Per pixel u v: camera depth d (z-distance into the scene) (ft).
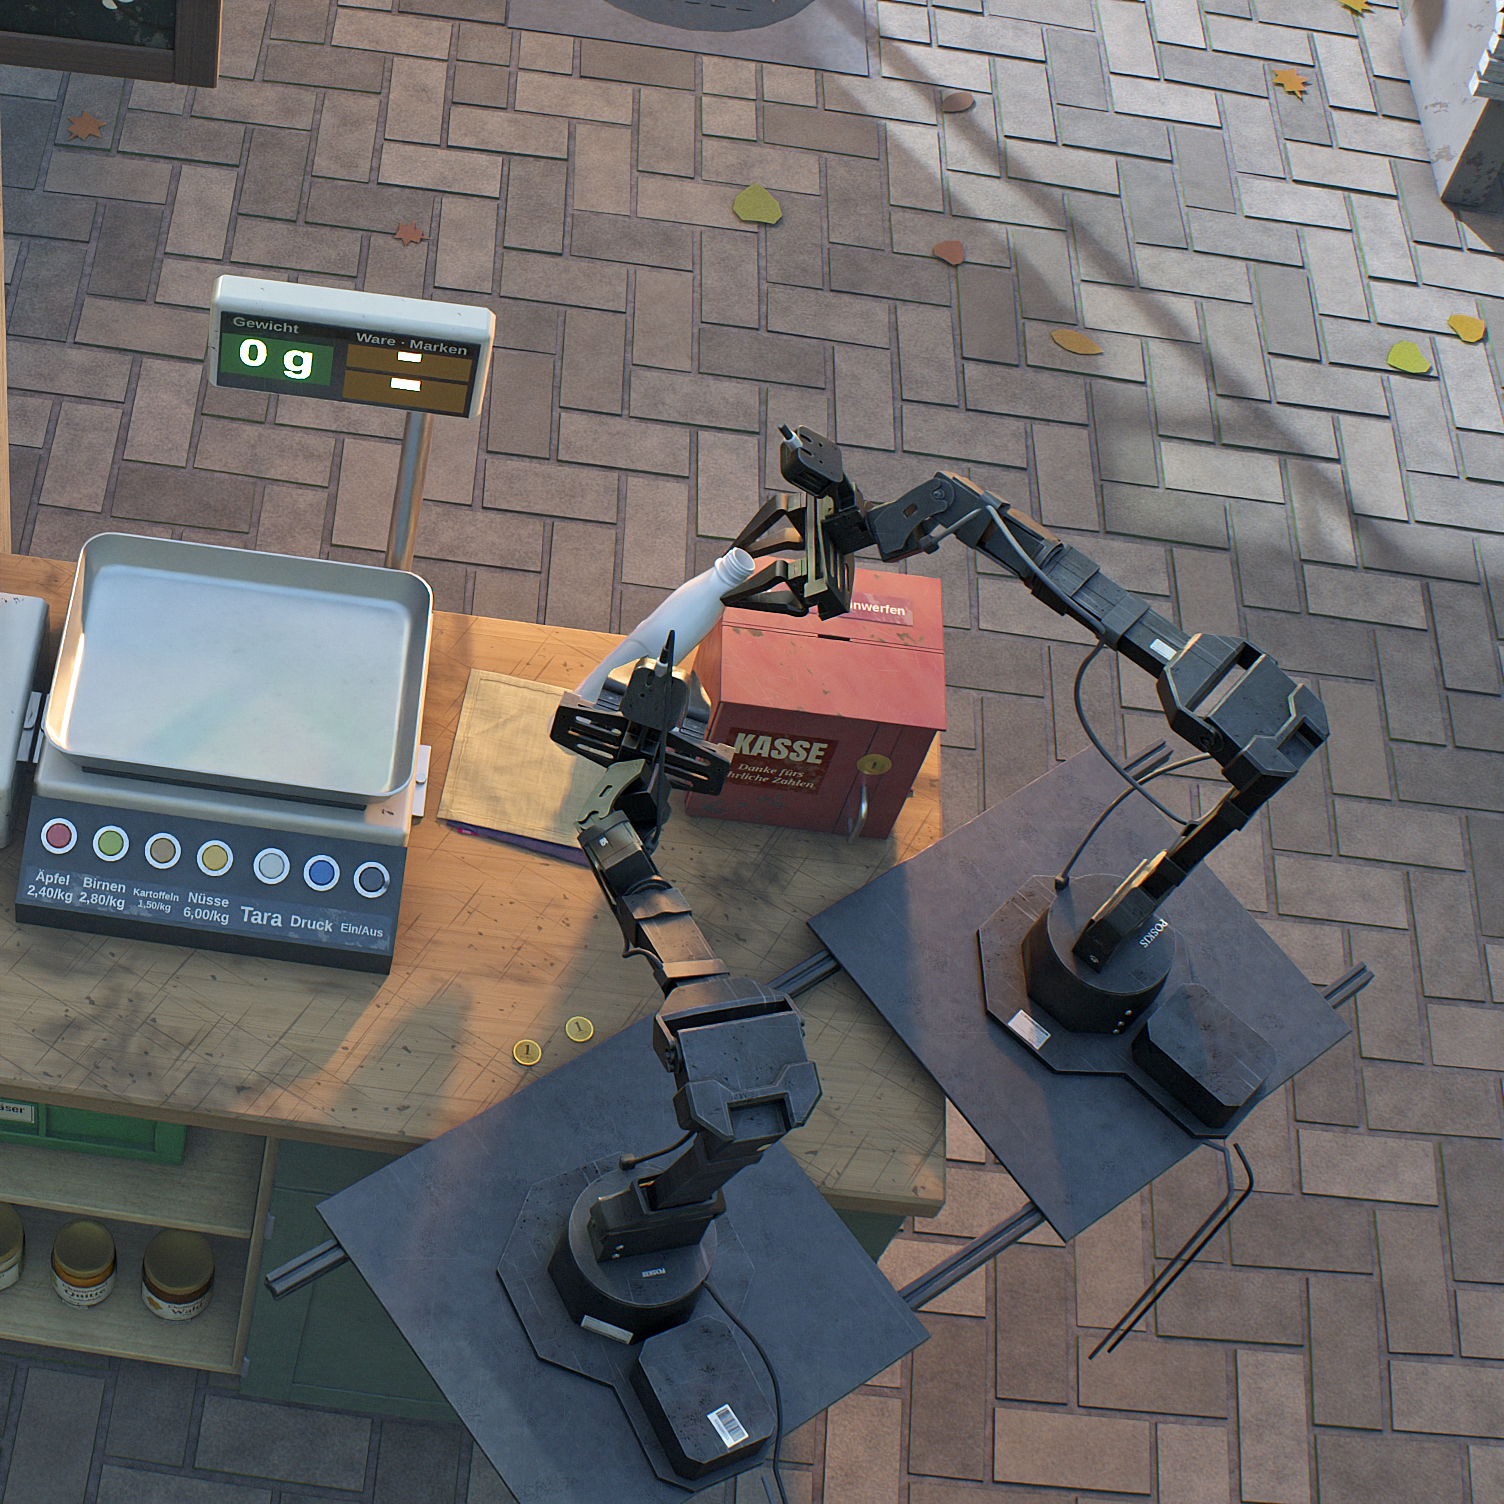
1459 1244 10.035
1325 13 14.901
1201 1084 7.234
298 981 7.803
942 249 13.592
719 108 14.268
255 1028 7.706
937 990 7.651
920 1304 7.065
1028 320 13.311
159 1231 9.845
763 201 13.806
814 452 7.054
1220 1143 10.393
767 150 14.069
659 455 12.724
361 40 14.595
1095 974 7.371
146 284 13.434
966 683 11.878
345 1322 8.810
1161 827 7.993
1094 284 13.476
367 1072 7.612
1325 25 14.829
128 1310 9.644
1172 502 12.532
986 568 12.289
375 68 14.449
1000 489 12.593
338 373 7.524
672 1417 6.666
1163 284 13.469
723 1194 6.707
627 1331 6.891
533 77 14.411
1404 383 13.040
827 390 13.006
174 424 12.852
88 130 14.119
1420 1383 9.658
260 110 14.236
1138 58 14.593
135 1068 7.625
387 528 12.452
